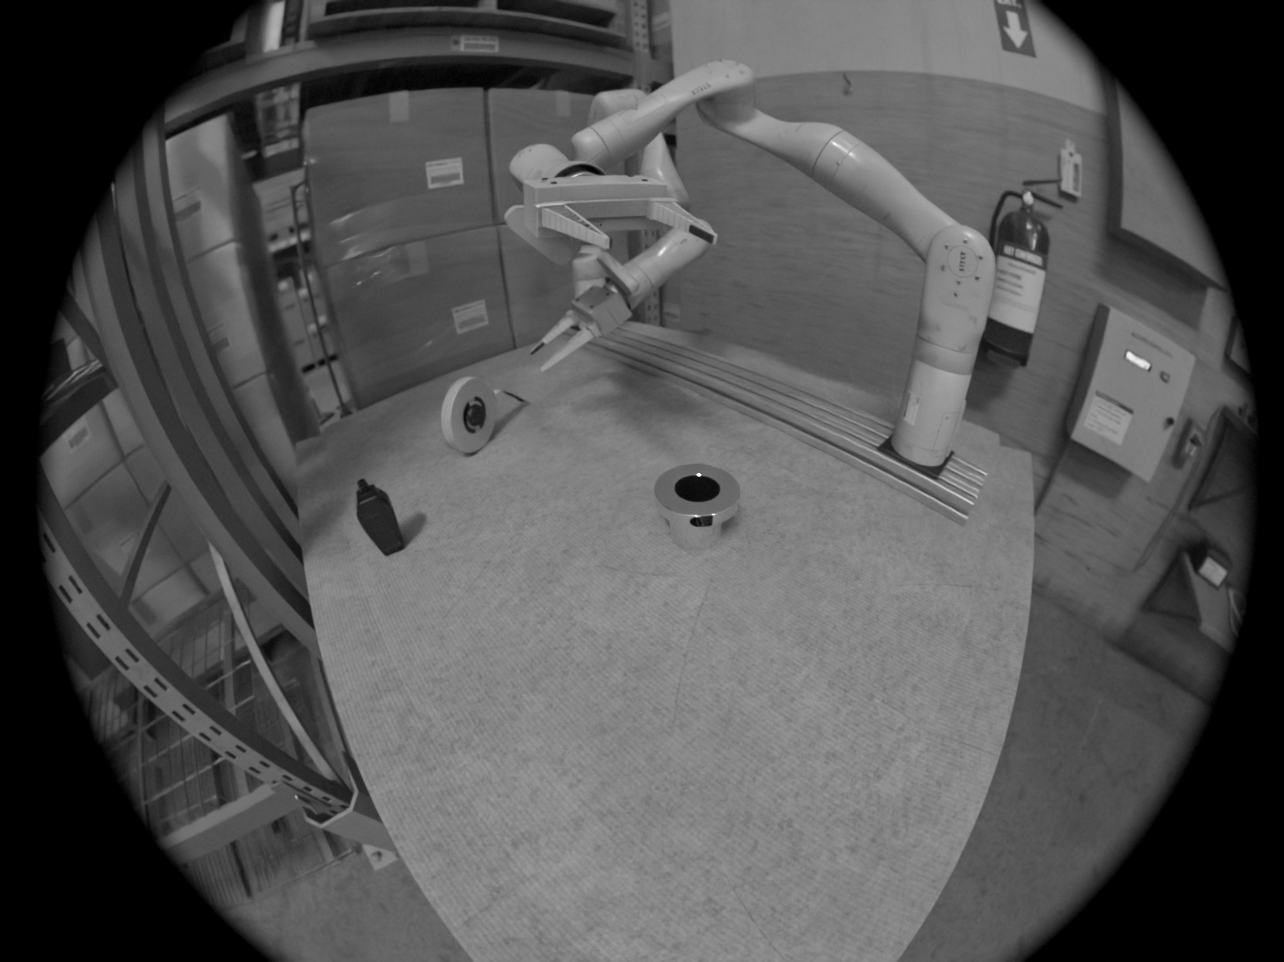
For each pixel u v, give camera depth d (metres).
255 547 0.360
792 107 0.894
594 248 0.989
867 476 0.563
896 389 1.139
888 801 0.212
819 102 0.829
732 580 0.422
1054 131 0.396
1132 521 0.610
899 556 0.427
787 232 1.159
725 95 0.406
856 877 0.167
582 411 0.770
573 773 0.260
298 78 0.402
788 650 0.345
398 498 0.563
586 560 0.455
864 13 0.534
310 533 0.476
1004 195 0.567
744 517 0.504
